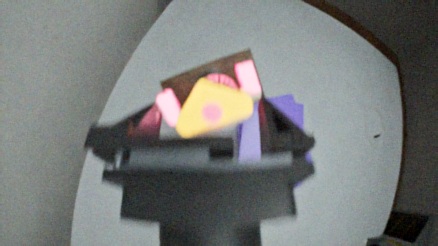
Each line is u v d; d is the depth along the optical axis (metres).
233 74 0.171
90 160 0.416
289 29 0.565
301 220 0.417
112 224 0.378
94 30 0.438
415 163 1.173
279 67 0.520
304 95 0.504
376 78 0.561
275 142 0.101
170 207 0.062
